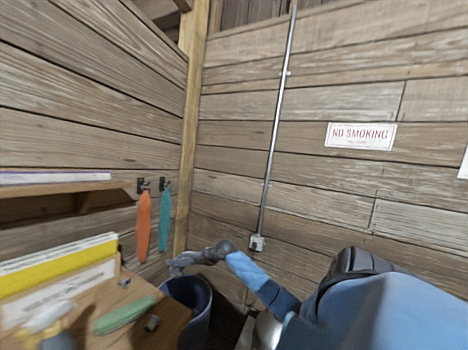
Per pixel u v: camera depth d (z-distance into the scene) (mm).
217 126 1231
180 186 1258
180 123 1170
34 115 562
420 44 737
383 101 806
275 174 1064
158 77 952
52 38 567
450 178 725
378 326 83
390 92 792
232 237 1238
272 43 1017
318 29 905
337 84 890
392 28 774
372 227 859
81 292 653
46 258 555
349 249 226
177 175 1233
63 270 601
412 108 763
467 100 688
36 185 503
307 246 1006
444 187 734
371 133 831
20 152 548
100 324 519
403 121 782
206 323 1065
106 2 681
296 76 977
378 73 808
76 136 670
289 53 978
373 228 857
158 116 999
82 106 671
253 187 1137
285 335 143
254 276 483
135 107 865
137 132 898
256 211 1139
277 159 1052
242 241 1203
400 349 69
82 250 642
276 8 1098
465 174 701
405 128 778
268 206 1099
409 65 758
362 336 84
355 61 843
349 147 875
